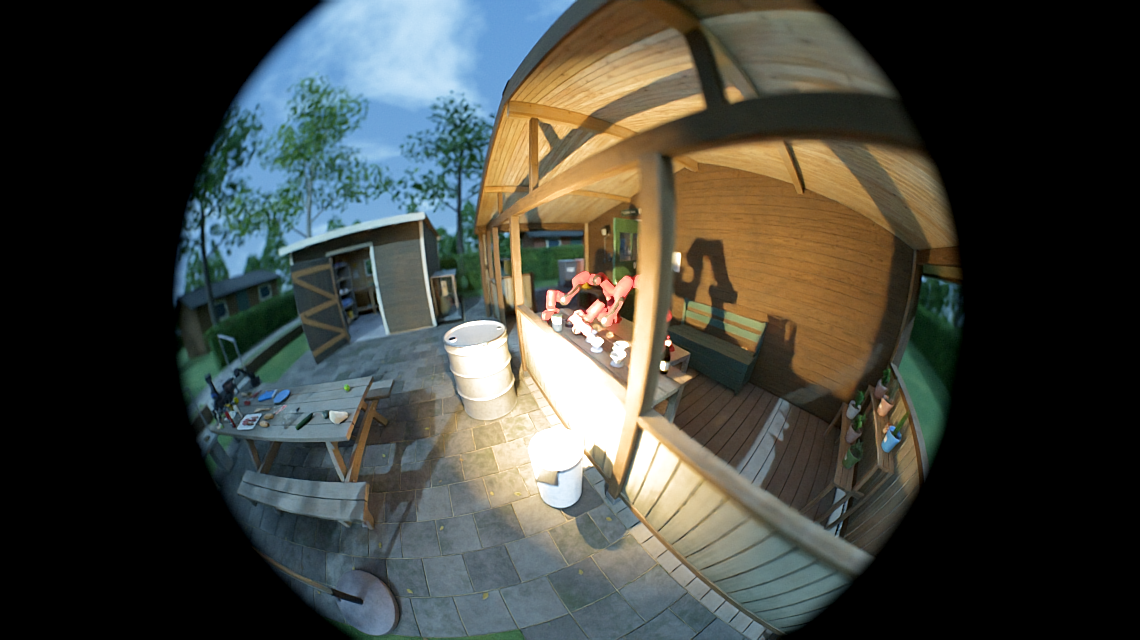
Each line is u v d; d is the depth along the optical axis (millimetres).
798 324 1577
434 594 338
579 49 527
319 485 467
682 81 620
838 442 787
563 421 1769
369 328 4188
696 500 567
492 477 1337
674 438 688
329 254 2731
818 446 935
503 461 1502
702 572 423
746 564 256
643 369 767
